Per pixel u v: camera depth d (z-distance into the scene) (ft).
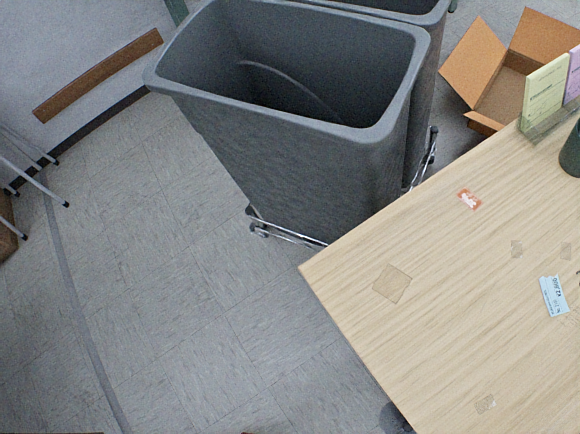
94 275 4.621
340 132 2.061
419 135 3.930
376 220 2.133
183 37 2.473
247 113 2.176
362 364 4.284
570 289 1.980
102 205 5.047
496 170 2.262
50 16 3.876
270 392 4.133
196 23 2.535
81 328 4.291
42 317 4.340
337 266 2.030
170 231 4.900
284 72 3.146
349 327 1.905
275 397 4.112
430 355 1.852
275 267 4.729
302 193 3.093
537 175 2.251
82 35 4.401
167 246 4.814
